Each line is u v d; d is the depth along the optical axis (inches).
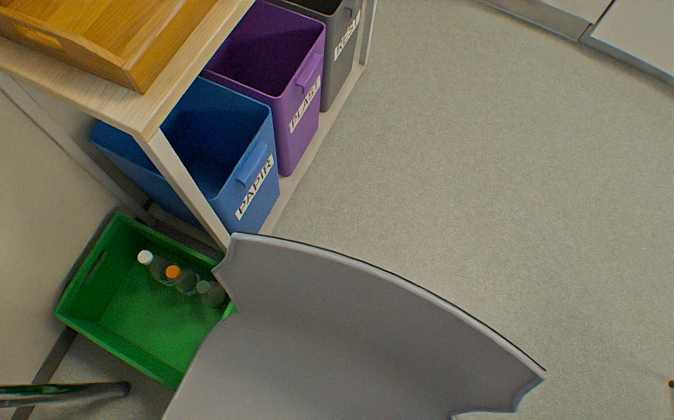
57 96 18.83
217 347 26.47
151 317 44.62
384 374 25.12
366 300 17.94
